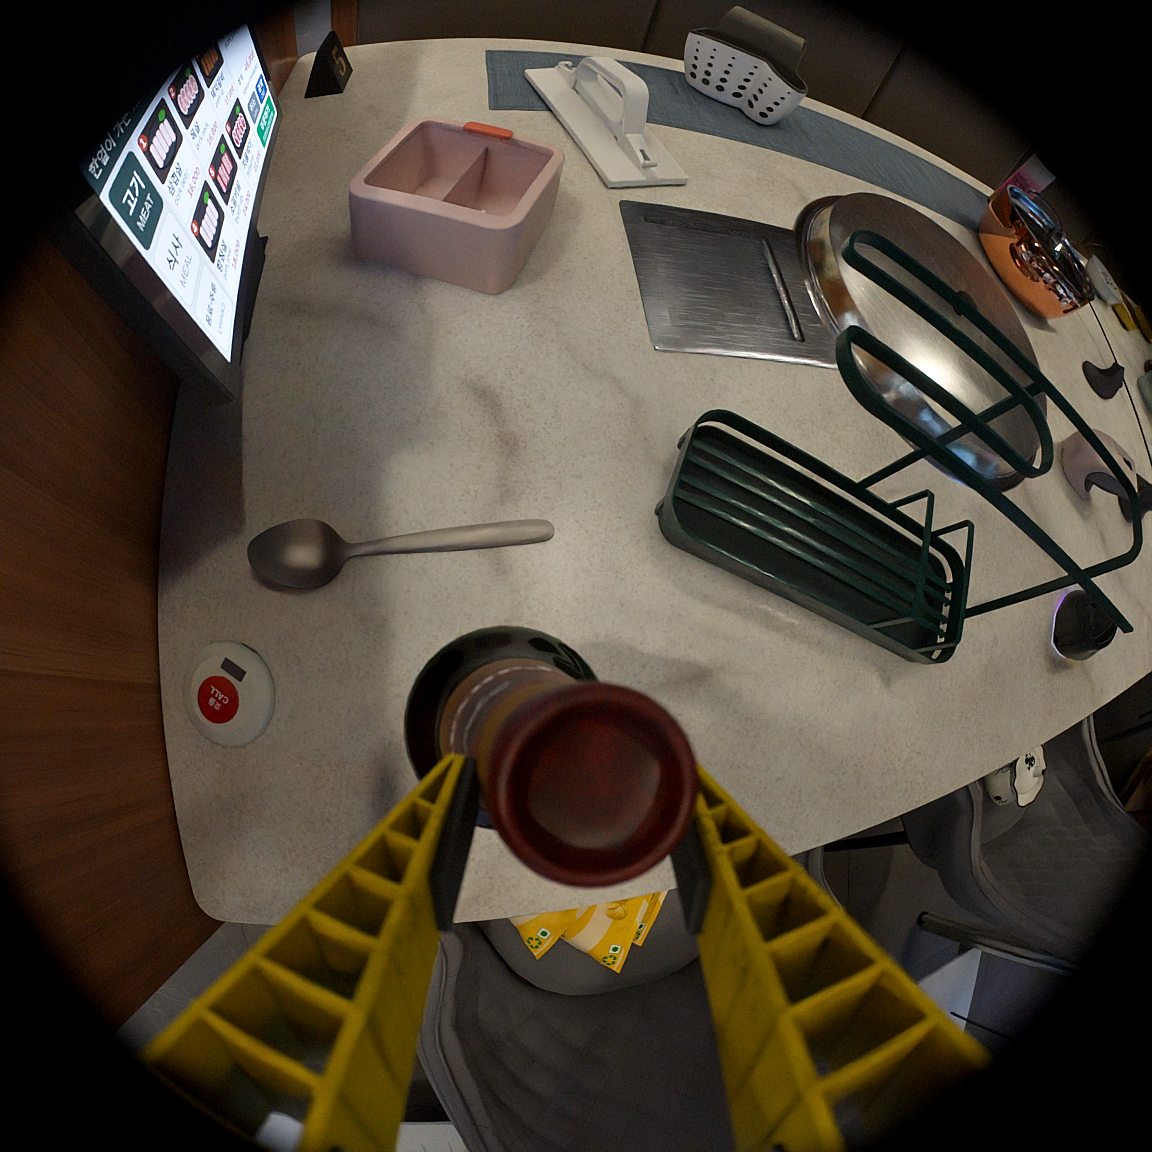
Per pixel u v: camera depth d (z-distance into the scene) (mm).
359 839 306
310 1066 811
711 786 84
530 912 316
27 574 166
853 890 1109
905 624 397
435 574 344
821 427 419
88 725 207
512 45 468
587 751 72
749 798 354
